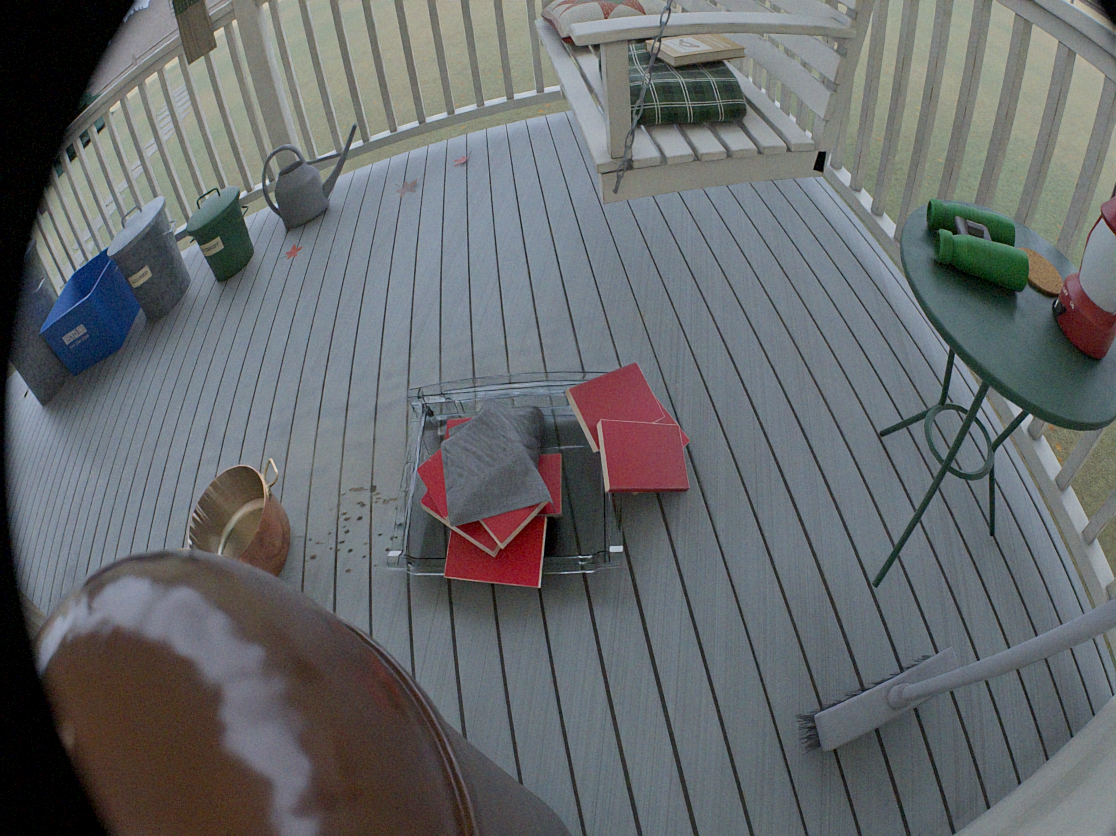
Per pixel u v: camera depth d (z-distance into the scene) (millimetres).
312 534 1090
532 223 1663
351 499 1136
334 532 1091
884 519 1039
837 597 960
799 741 822
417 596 1007
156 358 1517
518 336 1378
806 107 1655
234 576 227
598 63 1204
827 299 1405
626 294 1442
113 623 152
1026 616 879
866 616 933
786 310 1384
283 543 1035
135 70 1221
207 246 1584
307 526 1102
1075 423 500
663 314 1392
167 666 154
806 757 805
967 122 951
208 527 1026
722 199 1689
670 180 1003
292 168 1781
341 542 1075
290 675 199
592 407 1059
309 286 1603
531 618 977
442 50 1769
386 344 1403
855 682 867
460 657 939
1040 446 952
